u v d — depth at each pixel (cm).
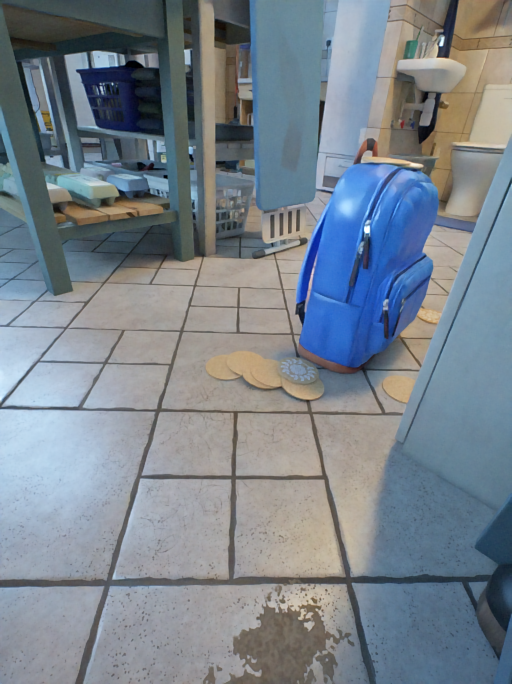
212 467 59.5
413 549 49.7
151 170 182.8
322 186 304.0
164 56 107.4
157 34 102.7
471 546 50.5
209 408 71.5
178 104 114.1
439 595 44.9
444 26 221.5
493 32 241.0
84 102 461.9
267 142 128.6
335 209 69.6
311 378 79.6
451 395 53.5
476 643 40.9
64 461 58.9
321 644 40.1
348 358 80.5
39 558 46.1
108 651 38.5
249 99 334.3
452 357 51.2
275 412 71.9
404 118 237.4
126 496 54.2
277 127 129.9
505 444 50.6
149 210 122.2
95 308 104.8
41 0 82.0
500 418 49.7
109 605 42.1
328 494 56.6
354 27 243.4
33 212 96.8
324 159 293.5
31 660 37.6
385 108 215.5
